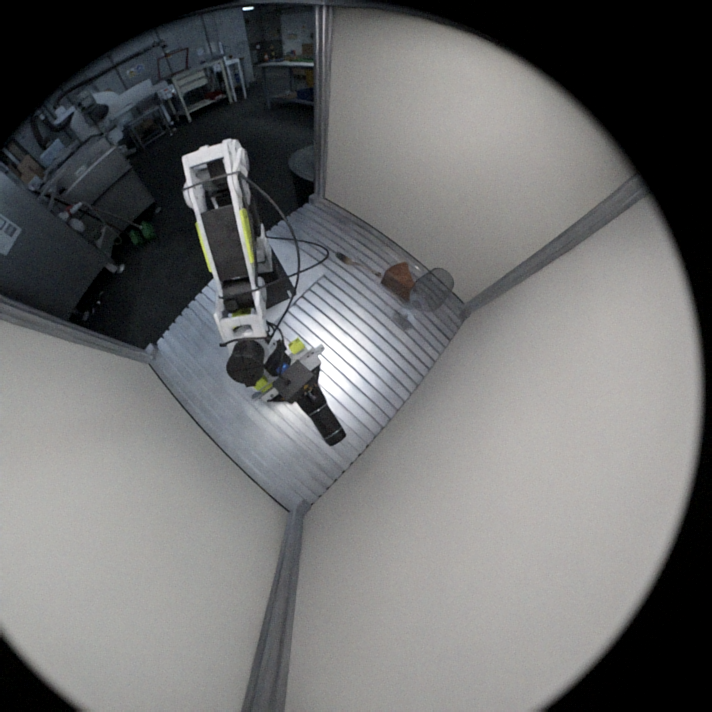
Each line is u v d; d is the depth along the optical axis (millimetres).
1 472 68
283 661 132
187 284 1407
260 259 449
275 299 591
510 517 118
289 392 389
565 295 181
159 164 1581
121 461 258
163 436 408
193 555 232
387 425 574
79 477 170
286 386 393
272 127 1591
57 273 850
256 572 287
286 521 516
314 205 646
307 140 1546
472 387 321
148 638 88
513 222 278
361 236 630
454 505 186
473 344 428
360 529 298
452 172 290
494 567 97
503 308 381
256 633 175
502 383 248
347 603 181
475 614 77
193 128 1662
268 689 87
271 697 81
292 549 372
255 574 282
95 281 1443
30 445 123
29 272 607
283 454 583
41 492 107
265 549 359
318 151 438
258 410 604
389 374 608
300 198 971
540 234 242
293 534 427
